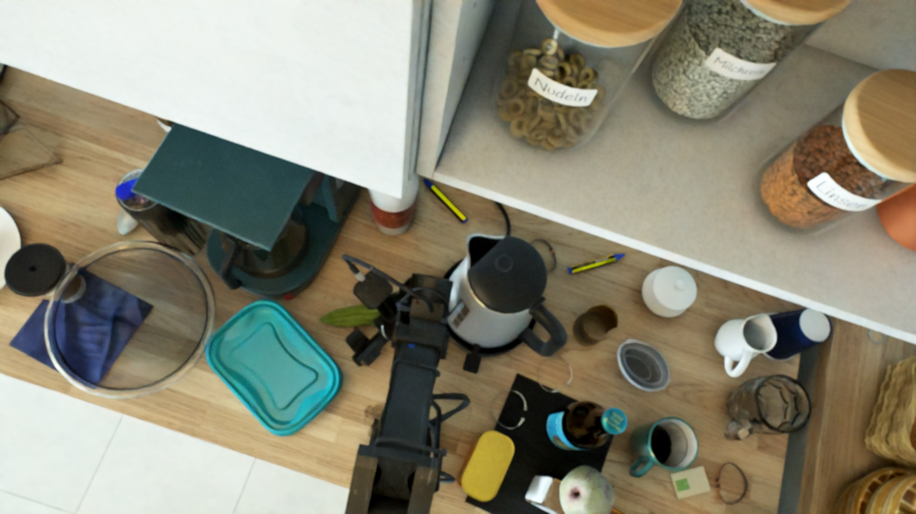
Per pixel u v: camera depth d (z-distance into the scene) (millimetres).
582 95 514
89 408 1860
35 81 1169
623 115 642
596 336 1152
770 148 651
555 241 1196
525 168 613
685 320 1180
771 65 544
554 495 933
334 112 486
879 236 635
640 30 441
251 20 405
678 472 1094
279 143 573
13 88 1161
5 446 1807
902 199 602
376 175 572
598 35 440
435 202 1191
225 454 1865
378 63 405
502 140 618
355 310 1080
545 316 937
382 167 552
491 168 608
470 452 1033
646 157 631
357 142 522
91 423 1849
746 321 1137
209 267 1108
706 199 625
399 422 703
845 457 1140
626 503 1074
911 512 979
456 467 1059
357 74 425
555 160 619
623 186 619
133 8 436
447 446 1067
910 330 610
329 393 988
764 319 1099
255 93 497
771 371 1171
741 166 641
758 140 652
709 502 1090
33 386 1860
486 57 643
